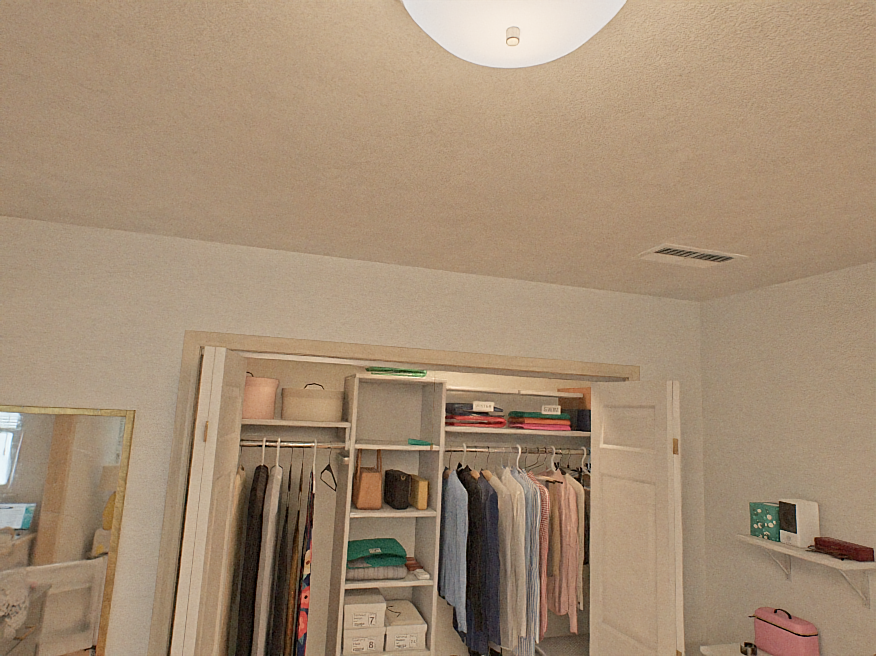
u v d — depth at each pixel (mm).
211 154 1349
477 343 2363
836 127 1099
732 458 2468
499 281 2430
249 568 2118
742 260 2014
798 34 844
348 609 2486
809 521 2017
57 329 1910
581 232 1790
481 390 2815
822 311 2123
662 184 1398
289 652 2231
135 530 1905
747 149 1202
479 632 2512
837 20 812
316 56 950
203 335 2032
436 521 2620
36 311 1898
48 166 1469
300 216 1764
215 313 2067
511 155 1279
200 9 850
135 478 1924
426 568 2707
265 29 888
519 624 2491
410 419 3023
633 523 2228
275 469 2414
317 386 2904
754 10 799
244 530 2717
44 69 1029
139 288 2001
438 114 1117
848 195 1415
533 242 1917
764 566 2269
